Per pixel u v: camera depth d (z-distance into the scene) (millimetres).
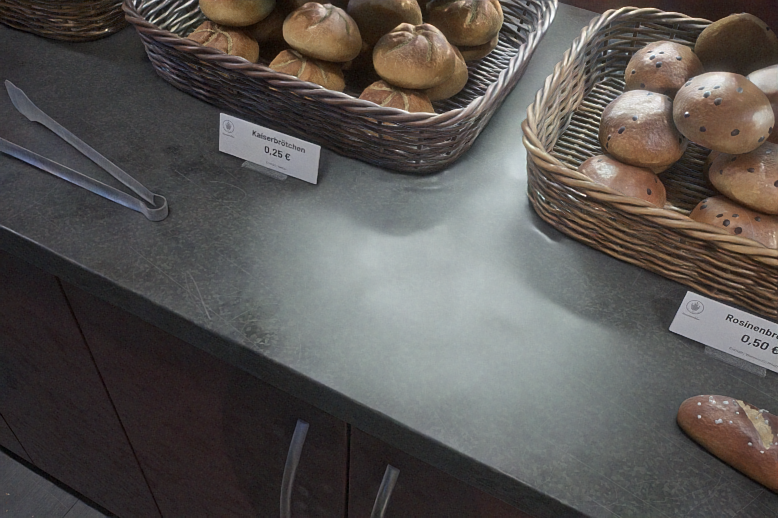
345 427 622
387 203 707
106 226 665
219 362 657
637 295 642
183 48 729
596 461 529
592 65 819
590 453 534
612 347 601
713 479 524
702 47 781
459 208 707
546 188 658
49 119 727
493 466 522
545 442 538
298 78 698
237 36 800
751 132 606
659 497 513
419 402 555
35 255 662
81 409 961
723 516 506
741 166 629
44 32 864
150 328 681
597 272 659
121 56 857
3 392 1098
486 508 595
